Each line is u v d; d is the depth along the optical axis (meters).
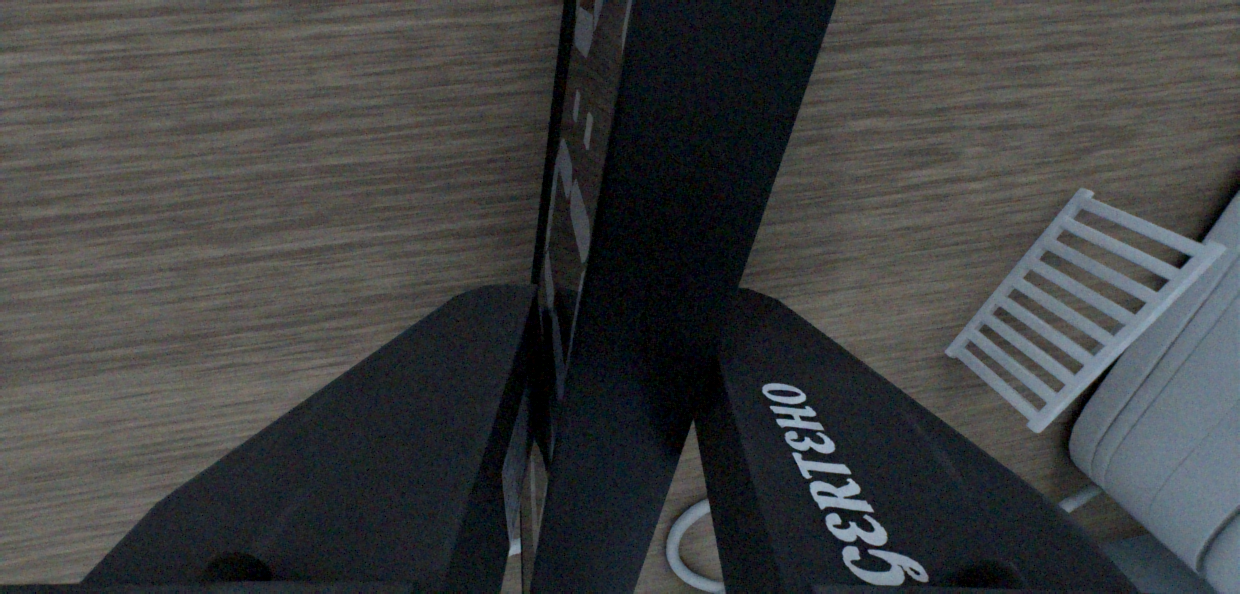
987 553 0.055
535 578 0.094
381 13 0.102
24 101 0.100
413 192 0.120
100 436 0.140
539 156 0.121
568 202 0.082
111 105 0.102
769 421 0.073
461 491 0.061
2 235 0.111
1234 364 0.157
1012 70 0.129
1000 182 0.146
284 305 0.130
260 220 0.118
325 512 0.059
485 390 0.078
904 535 0.057
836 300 0.158
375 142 0.114
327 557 0.054
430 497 0.061
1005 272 0.163
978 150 0.139
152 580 0.052
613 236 0.062
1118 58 0.132
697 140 0.059
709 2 0.051
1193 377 0.167
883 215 0.145
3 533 0.152
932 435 0.071
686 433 0.085
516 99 0.114
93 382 0.132
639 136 0.056
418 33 0.104
